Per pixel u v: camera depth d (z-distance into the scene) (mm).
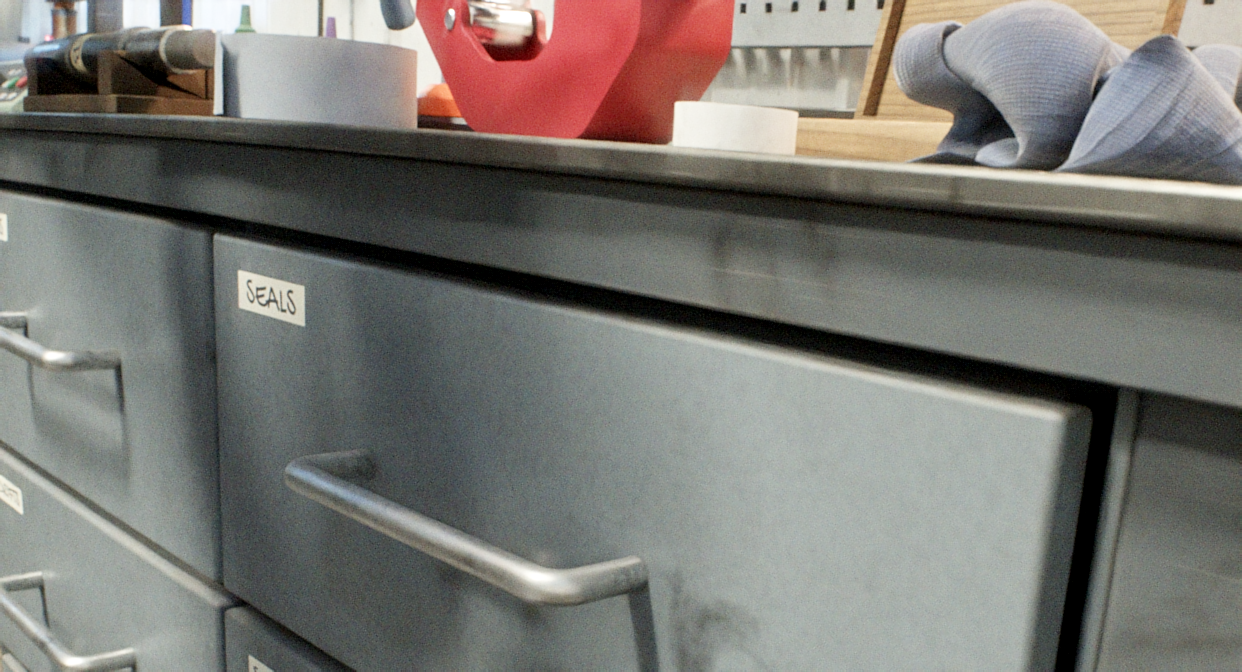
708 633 458
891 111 869
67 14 2118
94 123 760
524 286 832
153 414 797
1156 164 389
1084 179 311
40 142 871
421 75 1869
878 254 372
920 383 377
